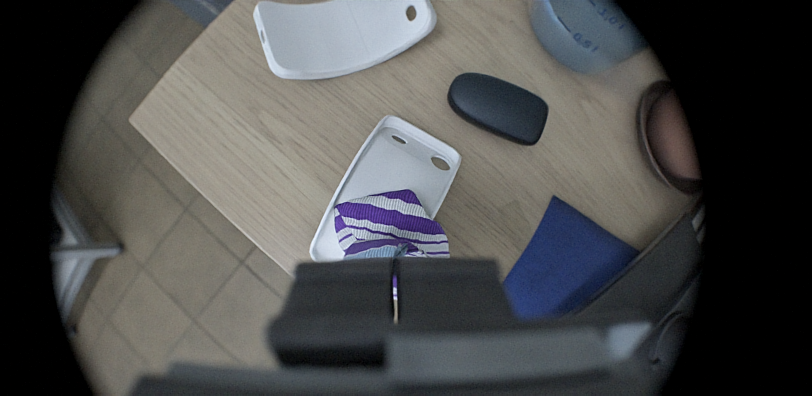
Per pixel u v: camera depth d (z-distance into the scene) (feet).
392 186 0.766
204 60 0.886
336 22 0.852
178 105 0.884
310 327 0.181
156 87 0.885
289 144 0.883
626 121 0.889
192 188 3.700
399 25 0.810
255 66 0.887
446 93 0.888
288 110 0.885
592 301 0.764
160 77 3.728
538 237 0.878
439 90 0.888
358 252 0.617
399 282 0.231
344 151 0.884
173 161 0.881
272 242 0.879
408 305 0.206
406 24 0.799
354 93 0.886
